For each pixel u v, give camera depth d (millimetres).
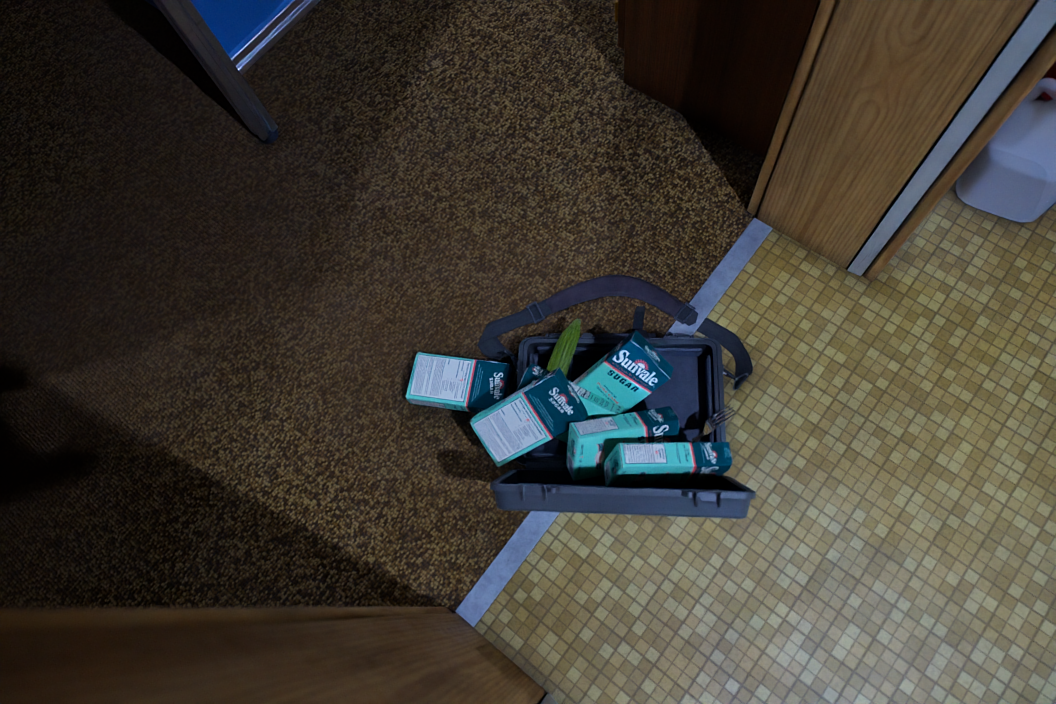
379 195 1448
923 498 1138
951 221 1297
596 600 1137
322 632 580
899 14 823
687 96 1383
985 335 1218
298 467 1266
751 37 1160
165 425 1321
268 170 1499
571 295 1318
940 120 902
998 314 1228
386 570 1188
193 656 386
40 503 1294
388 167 1469
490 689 831
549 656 1115
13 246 1501
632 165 1409
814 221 1233
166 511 1263
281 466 1270
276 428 1296
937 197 1013
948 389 1193
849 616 1090
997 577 1088
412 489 1230
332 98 1548
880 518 1134
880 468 1161
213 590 1206
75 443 1328
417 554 1191
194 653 390
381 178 1462
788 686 1066
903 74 883
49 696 274
